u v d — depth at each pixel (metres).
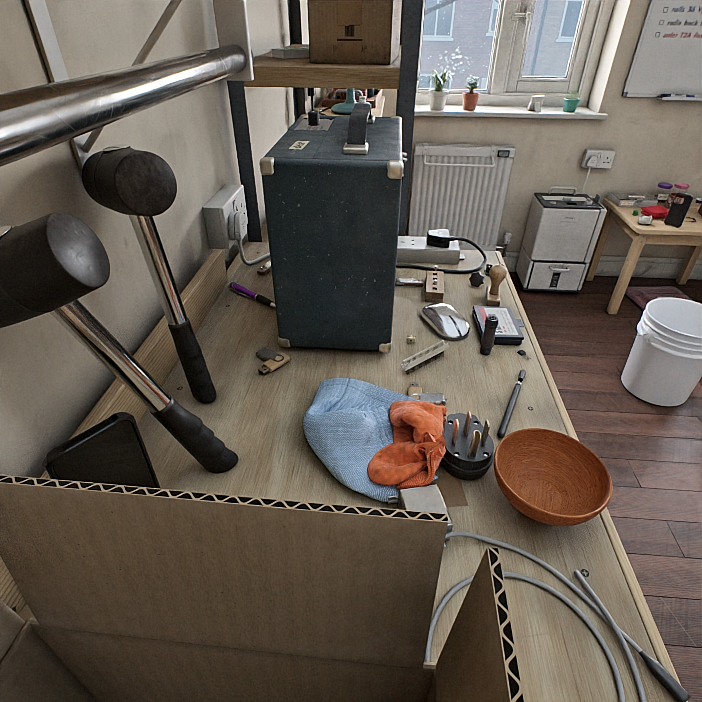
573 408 1.953
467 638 0.140
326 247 0.642
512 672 0.107
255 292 0.916
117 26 0.594
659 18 2.166
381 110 2.000
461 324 0.792
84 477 0.413
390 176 0.578
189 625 0.186
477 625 0.132
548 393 0.679
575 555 0.477
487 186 2.594
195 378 0.635
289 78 0.926
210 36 0.892
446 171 2.565
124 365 0.449
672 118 2.409
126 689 0.234
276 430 0.616
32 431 0.483
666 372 1.872
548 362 2.208
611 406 1.964
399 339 0.788
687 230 2.233
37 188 0.473
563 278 2.671
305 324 0.719
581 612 0.427
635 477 1.666
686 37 2.199
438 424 0.556
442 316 0.801
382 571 0.157
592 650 0.406
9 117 0.190
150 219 0.539
